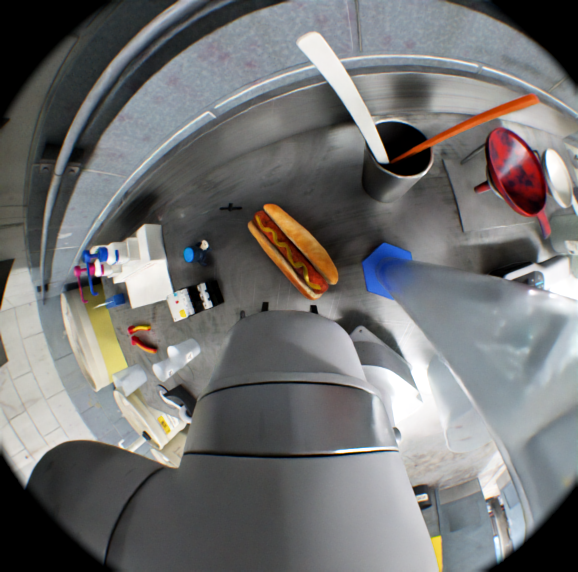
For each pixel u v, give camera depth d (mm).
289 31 78
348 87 76
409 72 116
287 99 173
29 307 371
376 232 261
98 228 312
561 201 70
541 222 89
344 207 266
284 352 72
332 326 96
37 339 397
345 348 85
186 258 303
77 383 616
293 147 267
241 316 335
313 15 57
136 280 414
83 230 285
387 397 197
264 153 280
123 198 263
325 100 183
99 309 623
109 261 272
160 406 529
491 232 206
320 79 148
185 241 350
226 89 147
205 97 149
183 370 425
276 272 310
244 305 336
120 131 128
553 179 81
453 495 1004
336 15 55
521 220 175
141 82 79
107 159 157
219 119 188
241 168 295
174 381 451
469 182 199
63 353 581
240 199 305
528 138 121
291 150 269
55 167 70
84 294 589
